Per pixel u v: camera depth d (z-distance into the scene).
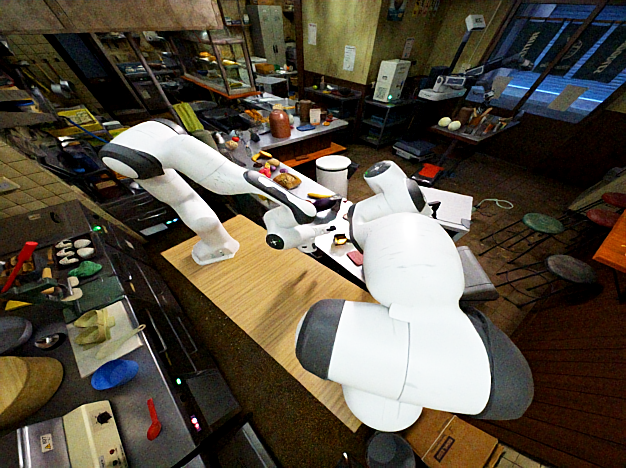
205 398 1.013
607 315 1.194
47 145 1.668
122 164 0.453
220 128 2.485
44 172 1.359
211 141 1.564
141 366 0.840
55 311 0.978
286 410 1.328
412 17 2.665
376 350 0.187
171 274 1.962
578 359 1.069
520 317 1.758
